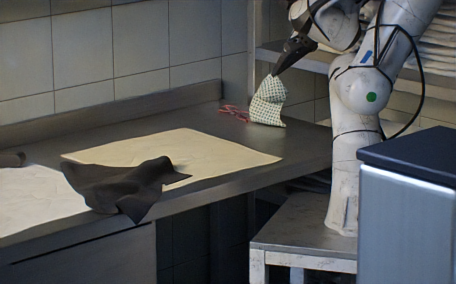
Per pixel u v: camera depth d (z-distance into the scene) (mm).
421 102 3044
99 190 3039
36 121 3507
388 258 321
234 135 3572
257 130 3619
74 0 3543
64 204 3025
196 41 3870
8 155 3279
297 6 3342
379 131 3062
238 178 3208
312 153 3407
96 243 2937
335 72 3047
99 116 3649
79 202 3038
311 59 3725
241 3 3964
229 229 4117
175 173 3236
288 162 3332
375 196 320
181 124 3681
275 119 3644
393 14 2972
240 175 3231
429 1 2964
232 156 3383
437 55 3540
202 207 4018
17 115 3489
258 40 3884
